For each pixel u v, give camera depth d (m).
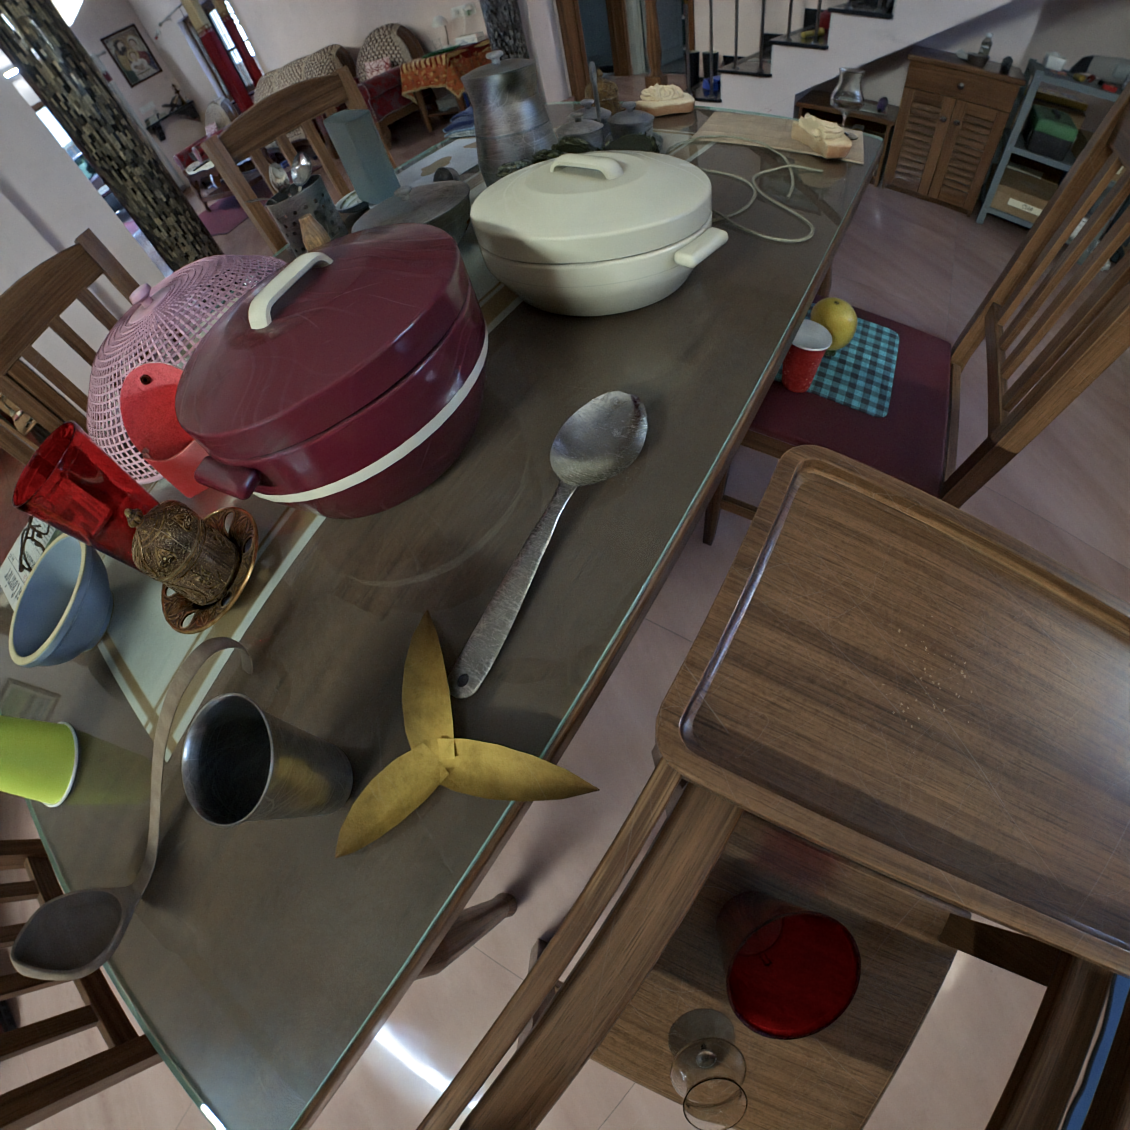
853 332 0.703
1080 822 0.207
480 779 0.282
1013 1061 0.560
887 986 0.328
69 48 0.806
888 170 1.748
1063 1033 0.166
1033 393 0.436
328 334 0.254
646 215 0.342
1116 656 0.241
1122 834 0.195
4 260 1.002
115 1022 0.378
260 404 0.249
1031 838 0.213
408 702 0.301
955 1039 0.615
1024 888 0.202
